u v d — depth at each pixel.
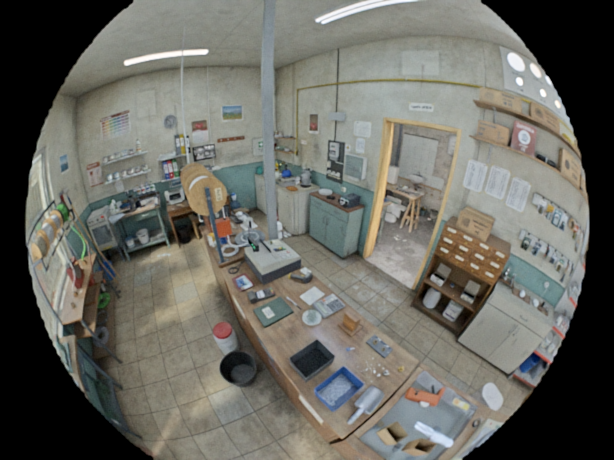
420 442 0.450
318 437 1.089
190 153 3.175
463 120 1.531
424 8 0.873
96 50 0.619
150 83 2.388
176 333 1.885
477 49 1.043
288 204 3.581
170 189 3.431
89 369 0.873
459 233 1.662
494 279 1.411
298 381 0.867
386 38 1.769
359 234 3.192
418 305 2.244
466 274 1.910
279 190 3.709
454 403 0.627
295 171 4.169
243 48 2.278
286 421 1.221
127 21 0.556
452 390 0.704
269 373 1.635
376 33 1.680
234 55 2.540
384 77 2.042
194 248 3.375
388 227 4.194
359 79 2.325
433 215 4.551
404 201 5.557
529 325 1.001
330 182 3.422
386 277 2.858
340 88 2.624
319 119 3.174
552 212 0.925
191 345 1.791
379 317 2.238
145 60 1.717
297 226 3.767
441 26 1.076
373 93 2.251
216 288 2.591
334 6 1.186
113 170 2.576
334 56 2.473
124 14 0.373
